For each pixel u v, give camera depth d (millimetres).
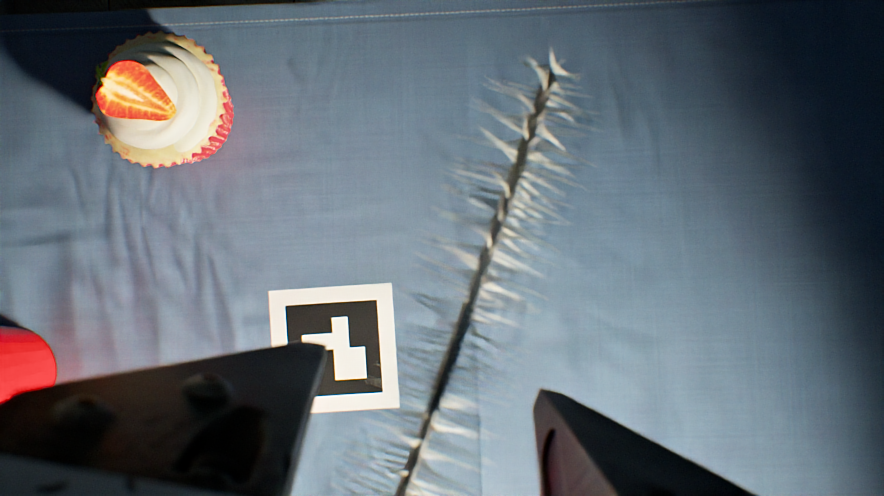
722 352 392
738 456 390
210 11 407
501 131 399
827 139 393
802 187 392
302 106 403
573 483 106
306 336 400
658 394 392
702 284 393
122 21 408
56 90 409
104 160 406
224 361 108
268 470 75
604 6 399
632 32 398
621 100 397
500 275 397
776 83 394
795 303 391
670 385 392
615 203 396
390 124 401
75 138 407
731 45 396
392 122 401
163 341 403
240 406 91
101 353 404
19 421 74
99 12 409
